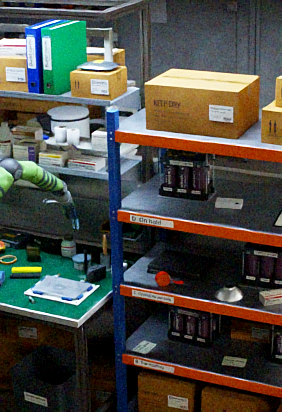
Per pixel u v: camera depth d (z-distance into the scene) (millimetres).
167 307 4631
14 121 9335
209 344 4231
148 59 4187
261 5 8342
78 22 4179
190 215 3867
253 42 8498
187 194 4021
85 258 4344
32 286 4213
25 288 4237
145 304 4679
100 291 4195
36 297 4150
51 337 4848
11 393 4879
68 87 4205
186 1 8651
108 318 4886
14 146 4383
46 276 4335
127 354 4205
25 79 4207
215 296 3945
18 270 4393
